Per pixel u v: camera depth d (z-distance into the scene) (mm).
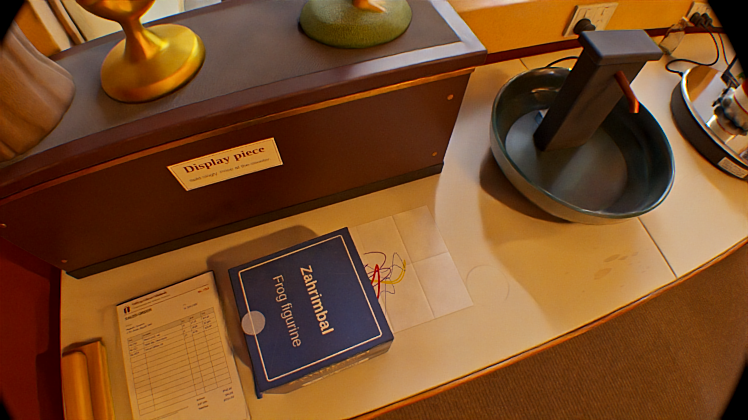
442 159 548
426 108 430
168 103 333
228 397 423
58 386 459
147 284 497
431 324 472
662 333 1217
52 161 304
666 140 510
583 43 412
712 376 1129
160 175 380
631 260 511
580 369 1171
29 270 474
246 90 339
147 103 334
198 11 405
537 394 1139
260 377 334
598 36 406
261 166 424
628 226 537
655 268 504
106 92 333
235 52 366
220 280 500
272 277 380
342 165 477
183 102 333
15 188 305
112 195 379
